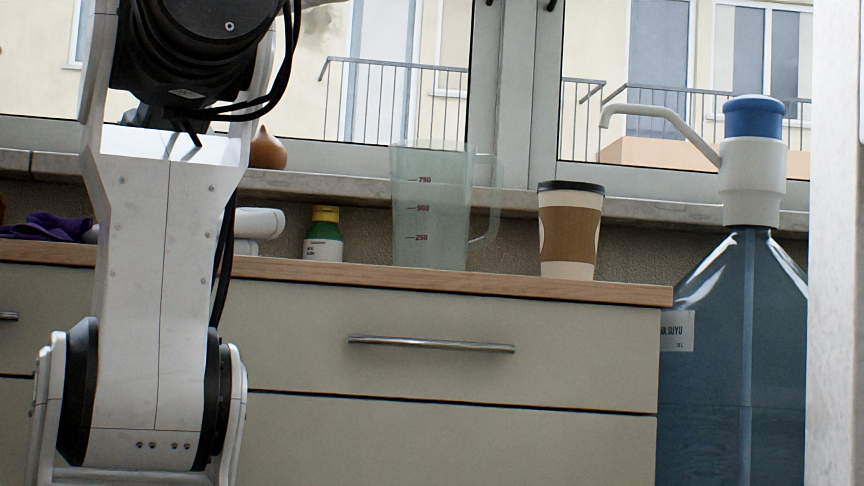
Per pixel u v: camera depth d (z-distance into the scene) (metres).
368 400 2.147
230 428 1.739
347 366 2.150
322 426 2.132
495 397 2.173
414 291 2.181
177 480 1.779
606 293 2.209
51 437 1.698
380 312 2.169
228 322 2.137
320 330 2.153
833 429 0.841
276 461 2.116
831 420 0.844
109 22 1.705
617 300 2.210
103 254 1.755
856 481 0.815
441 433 2.154
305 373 2.141
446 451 2.151
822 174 0.884
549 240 2.400
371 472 2.132
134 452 1.710
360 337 2.122
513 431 2.169
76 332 1.729
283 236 2.561
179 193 1.750
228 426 1.738
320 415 2.134
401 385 2.157
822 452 0.851
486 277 2.188
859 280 0.833
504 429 2.167
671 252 2.651
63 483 1.703
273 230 2.282
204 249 1.749
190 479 1.792
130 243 1.729
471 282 2.184
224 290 1.868
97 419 1.685
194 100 1.756
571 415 2.184
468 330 2.182
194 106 1.780
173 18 1.557
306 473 2.119
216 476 1.765
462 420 2.161
